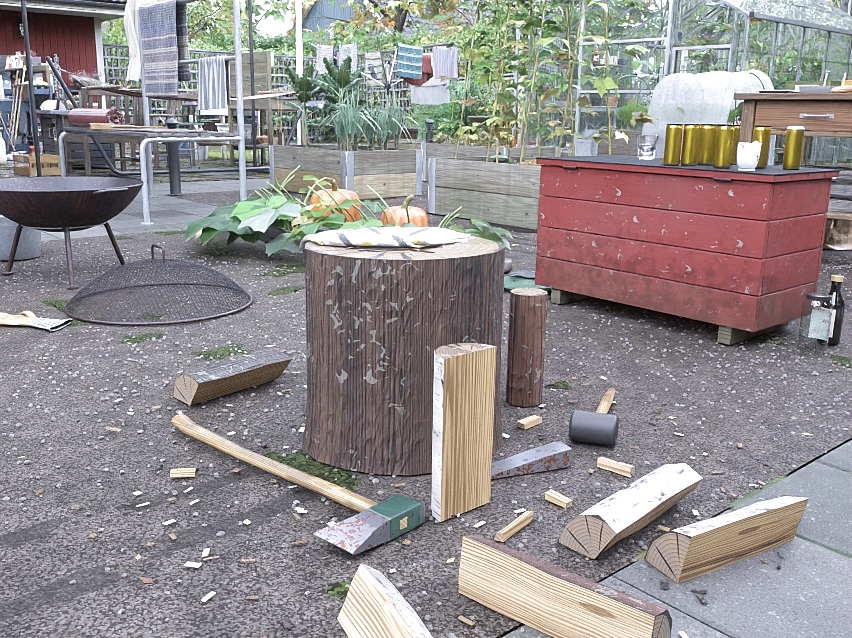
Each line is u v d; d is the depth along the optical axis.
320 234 1.687
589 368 2.351
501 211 5.297
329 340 1.618
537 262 3.144
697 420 1.951
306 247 1.652
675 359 2.455
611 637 1.069
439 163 5.677
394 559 1.325
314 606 1.194
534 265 3.921
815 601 1.222
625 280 2.845
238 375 2.034
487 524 1.443
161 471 1.637
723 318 2.582
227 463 1.678
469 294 1.600
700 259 2.613
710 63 11.177
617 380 2.246
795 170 2.572
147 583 1.246
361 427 1.625
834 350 2.575
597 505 1.368
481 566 1.197
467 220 5.496
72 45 15.934
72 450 1.730
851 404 2.084
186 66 5.896
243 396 2.073
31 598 1.201
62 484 1.572
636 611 1.044
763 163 2.621
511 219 5.240
